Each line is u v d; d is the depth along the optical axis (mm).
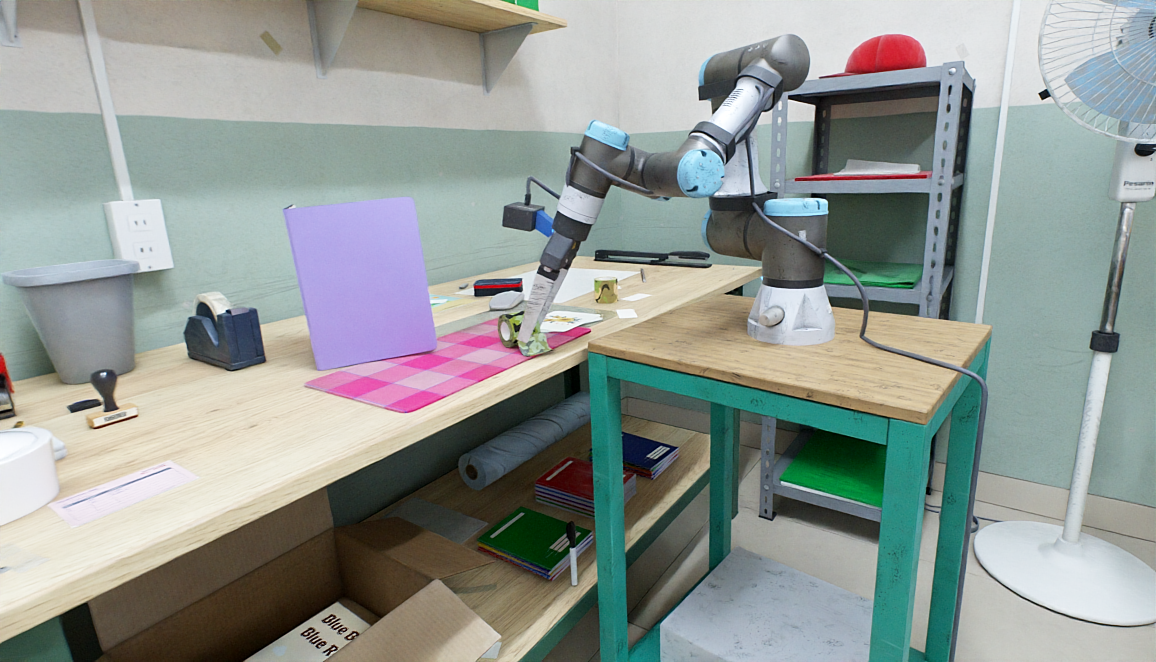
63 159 955
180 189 1093
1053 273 1611
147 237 1024
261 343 953
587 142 846
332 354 912
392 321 932
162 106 1057
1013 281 1665
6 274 843
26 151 918
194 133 1102
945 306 1768
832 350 845
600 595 1041
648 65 2137
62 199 959
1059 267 1601
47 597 438
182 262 1108
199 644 951
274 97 1212
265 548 1026
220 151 1141
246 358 936
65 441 693
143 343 1071
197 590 941
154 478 596
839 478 1727
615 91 2211
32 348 948
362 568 1096
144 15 1022
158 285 1081
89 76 971
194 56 1089
